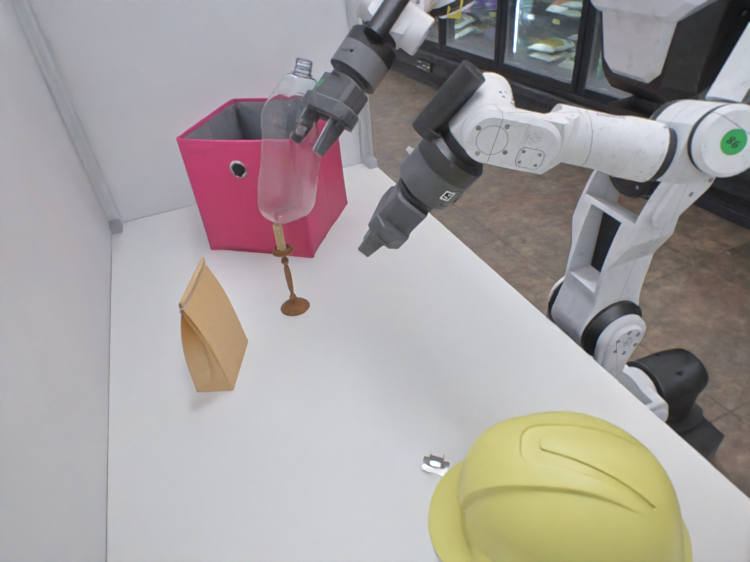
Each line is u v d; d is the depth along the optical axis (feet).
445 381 2.702
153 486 2.339
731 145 1.805
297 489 2.266
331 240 3.966
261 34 4.152
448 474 2.238
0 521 1.433
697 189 2.829
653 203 2.828
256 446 2.470
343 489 2.247
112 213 4.375
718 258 7.366
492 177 10.119
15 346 1.874
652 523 1.562
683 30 2.246
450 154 2.000
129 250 4.112
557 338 2.888
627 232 2.972
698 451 4.316
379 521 2.115
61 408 2.118
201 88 4.194
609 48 2.643
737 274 7.036
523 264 7.660
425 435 2.438
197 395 2.773
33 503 1.646
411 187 2.119
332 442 2.452
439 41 13.597
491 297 3.234
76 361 2.481
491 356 2.820
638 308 3.410
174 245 4.114
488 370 2.738
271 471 2.351
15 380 1.791
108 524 2.205
